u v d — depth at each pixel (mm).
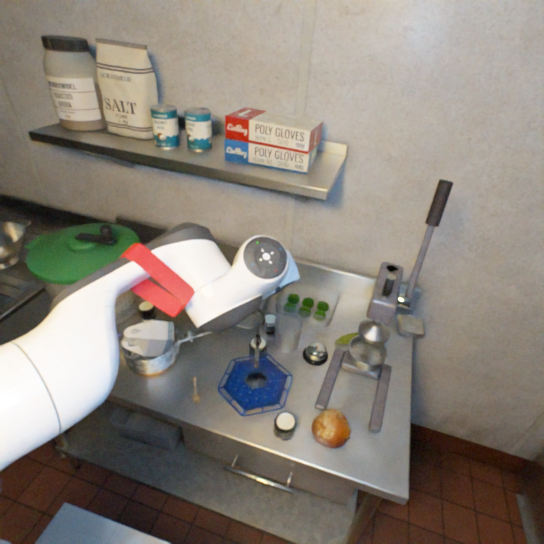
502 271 1221
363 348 952
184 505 1565
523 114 956
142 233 1584
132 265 474
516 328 1330
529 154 1004
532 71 902
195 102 1203
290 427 913
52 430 345
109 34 1159
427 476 1753
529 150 999
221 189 1366
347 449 925
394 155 1113
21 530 1454
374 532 1544
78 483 1601
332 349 1197
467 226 1170
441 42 921
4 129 1514
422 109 1019
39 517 1491
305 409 1009
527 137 983
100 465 1479
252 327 1215
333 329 1273
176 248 524
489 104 966
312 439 939
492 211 1120
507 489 1737
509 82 927
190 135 1045
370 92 1034
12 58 1313
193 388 1032
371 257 1341
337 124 1110
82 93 1071
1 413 308
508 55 898
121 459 1503
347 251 1357
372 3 918
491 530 1591
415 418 1788
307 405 1019
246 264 510
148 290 535
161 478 1457
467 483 1742
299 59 1039
